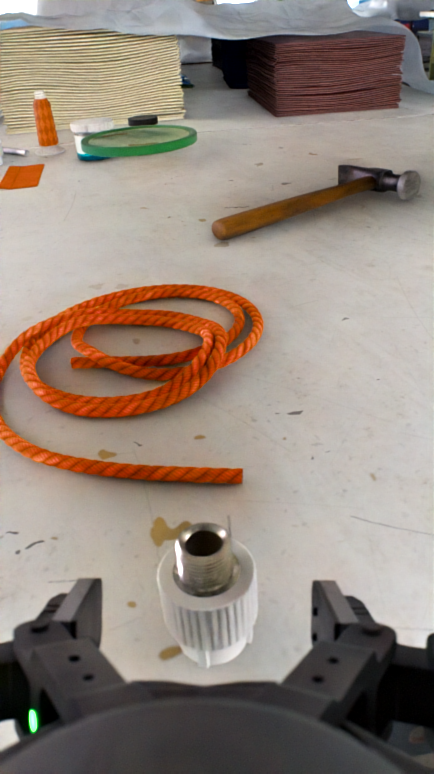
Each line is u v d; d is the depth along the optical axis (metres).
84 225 0.764
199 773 0.059
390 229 0.686
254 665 0.250
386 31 1.464
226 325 0.509
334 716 0.109
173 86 1.364
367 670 0.128
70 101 1.360
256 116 1.377
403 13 6.912
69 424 0.402
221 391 0.425
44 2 1.943
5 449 0.383
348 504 0.325
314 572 0.288
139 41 1.307
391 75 1.335
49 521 0.327
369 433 0.375
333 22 1.575
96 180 0.958
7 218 0.811
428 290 0.544
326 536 0.307
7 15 1.406
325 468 0.350
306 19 1.625
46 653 0.128
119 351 0.482
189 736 0.065
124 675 0.249
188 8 1.286
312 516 0.319
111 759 0.063
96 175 0.986
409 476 0.340
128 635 0.265
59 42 1.292
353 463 0.353
